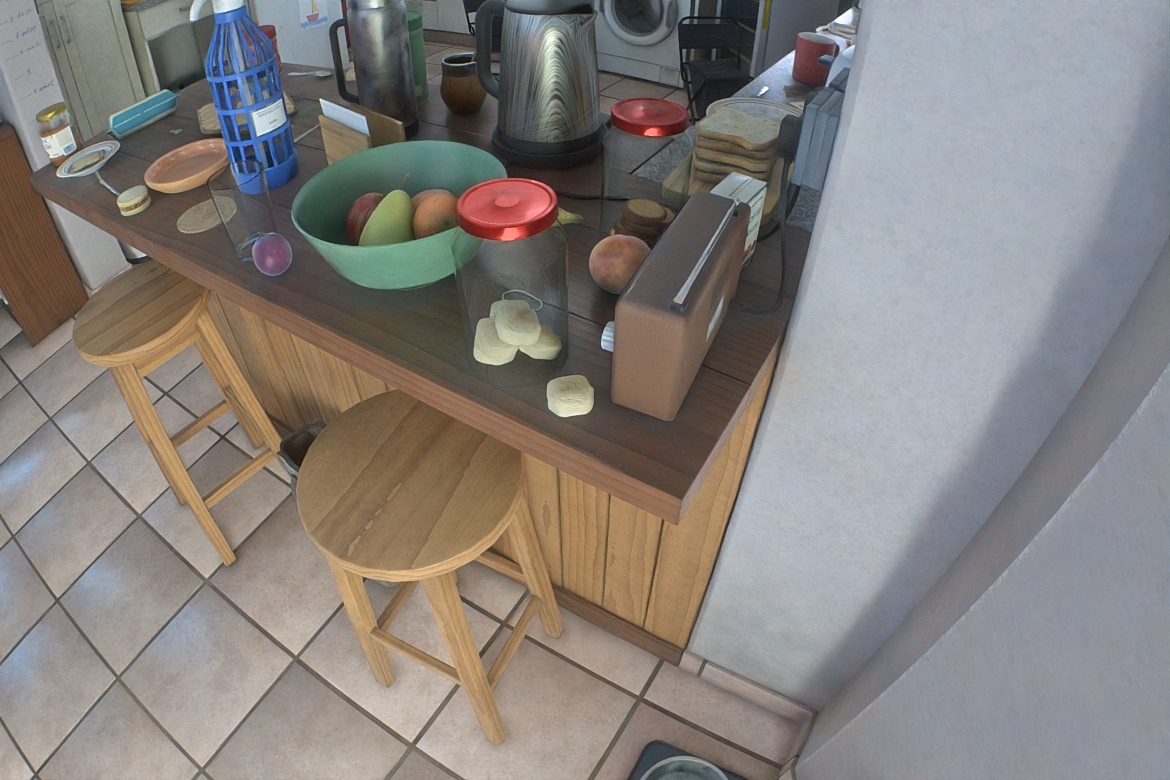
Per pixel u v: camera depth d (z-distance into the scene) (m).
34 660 1.212
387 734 1.225
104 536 1.482
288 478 1.655
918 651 0.734
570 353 0.656
